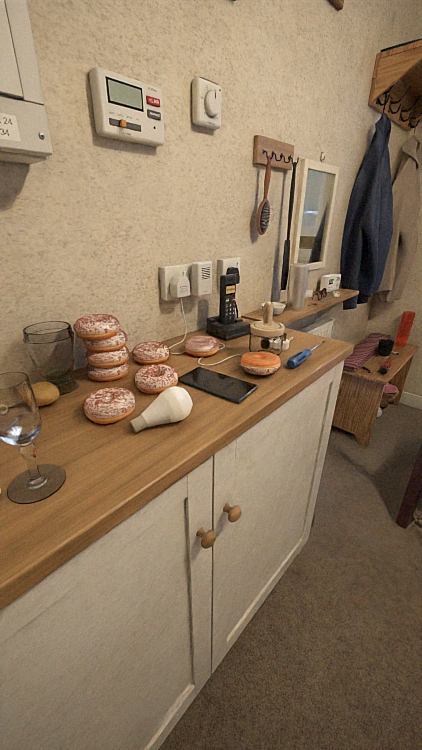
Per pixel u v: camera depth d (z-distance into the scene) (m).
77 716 0.486
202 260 0.932
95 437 0.506
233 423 0.539
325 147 1.232
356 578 1.190
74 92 0.577
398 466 1.728
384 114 1.391
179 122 0.747
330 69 1.109
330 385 0.893
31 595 0.346
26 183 0.564
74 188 0.624
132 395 0.568
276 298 1.297
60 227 0.626
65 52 0.550
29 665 0.384
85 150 0.618
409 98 1.636
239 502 0.687
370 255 1.534
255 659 0.971
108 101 0.594
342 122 1.268
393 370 1.775
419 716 0.859
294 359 0.725
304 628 1.045
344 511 1.463
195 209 0.858
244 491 0.689
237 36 0.793
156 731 0.725
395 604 1.109
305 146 1.136
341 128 1.276
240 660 0.969
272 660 0.969
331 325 1.612
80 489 0.408
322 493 1.559
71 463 0.452
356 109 1.318
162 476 0.430
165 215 0.794
